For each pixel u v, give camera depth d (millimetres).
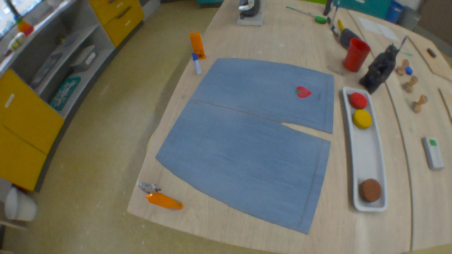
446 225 223
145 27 2091
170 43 1759
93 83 1614
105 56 1666
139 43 1881
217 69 566
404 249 243
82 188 1071
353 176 343
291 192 360
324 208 335
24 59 1091
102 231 913
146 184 365
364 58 445
